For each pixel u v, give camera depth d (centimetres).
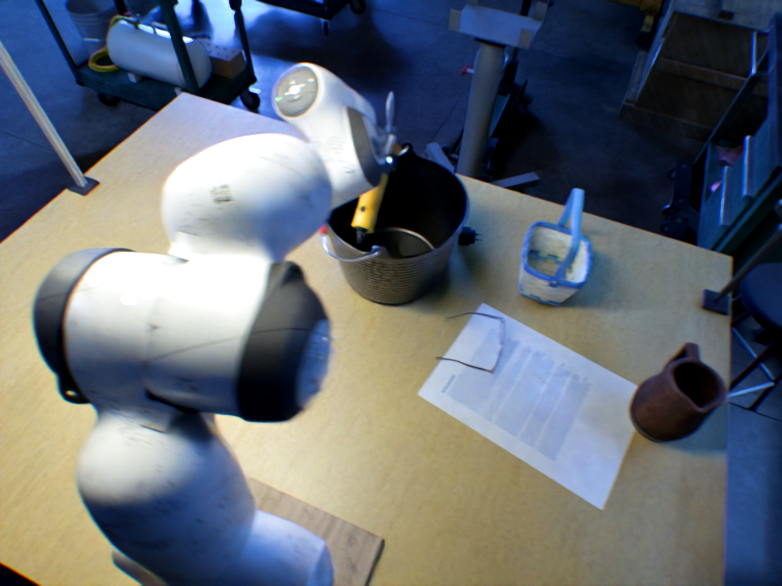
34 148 279.7
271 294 33.9
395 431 101.5
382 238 131.4
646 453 100.8
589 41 373.8
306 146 46.3
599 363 112.5
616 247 133.4
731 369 213.9
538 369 111.0
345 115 64.9
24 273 120.9
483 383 108.5
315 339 34.5
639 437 102.7
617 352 114.4
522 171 284.0
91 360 33.5
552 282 110.8
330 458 97.8
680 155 298.2
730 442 194.8
